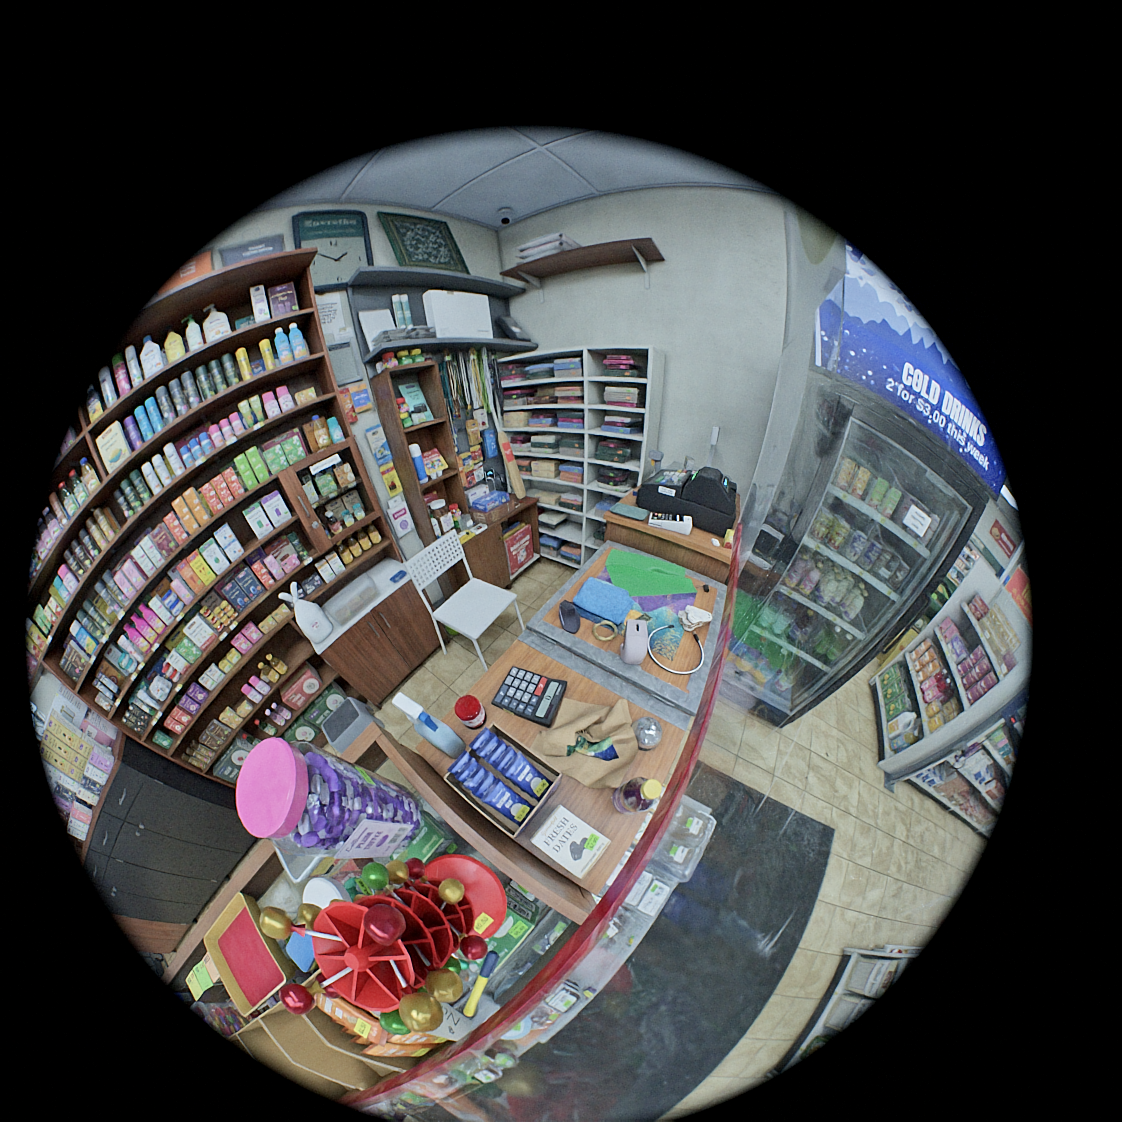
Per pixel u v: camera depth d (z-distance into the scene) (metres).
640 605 0.845
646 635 0.666
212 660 0.797
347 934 0.093
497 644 1.911
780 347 0.494
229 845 0.684
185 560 0.497
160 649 0.510
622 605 0.805
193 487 0.420
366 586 1.381
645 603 0.849
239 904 0.158
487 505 1.681
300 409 0.637
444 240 0.437
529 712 0.642
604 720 0.597
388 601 1.350
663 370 1.005
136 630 0.337
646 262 0.493
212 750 0.747
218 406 0.363
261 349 0.338
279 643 1.148
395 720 1.563
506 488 2.154
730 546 0.825
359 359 0.772
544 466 1.786
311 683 1.249
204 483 0.506
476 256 0.652
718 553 0.819
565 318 1.029
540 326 1.146
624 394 1.094
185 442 0.328
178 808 0.422
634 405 1.121
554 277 0.790
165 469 0.276
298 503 0.828
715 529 0.880
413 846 0.436
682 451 1.339
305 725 1.280
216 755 0.748
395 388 1.012
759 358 0.623
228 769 0.825
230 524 0.701
